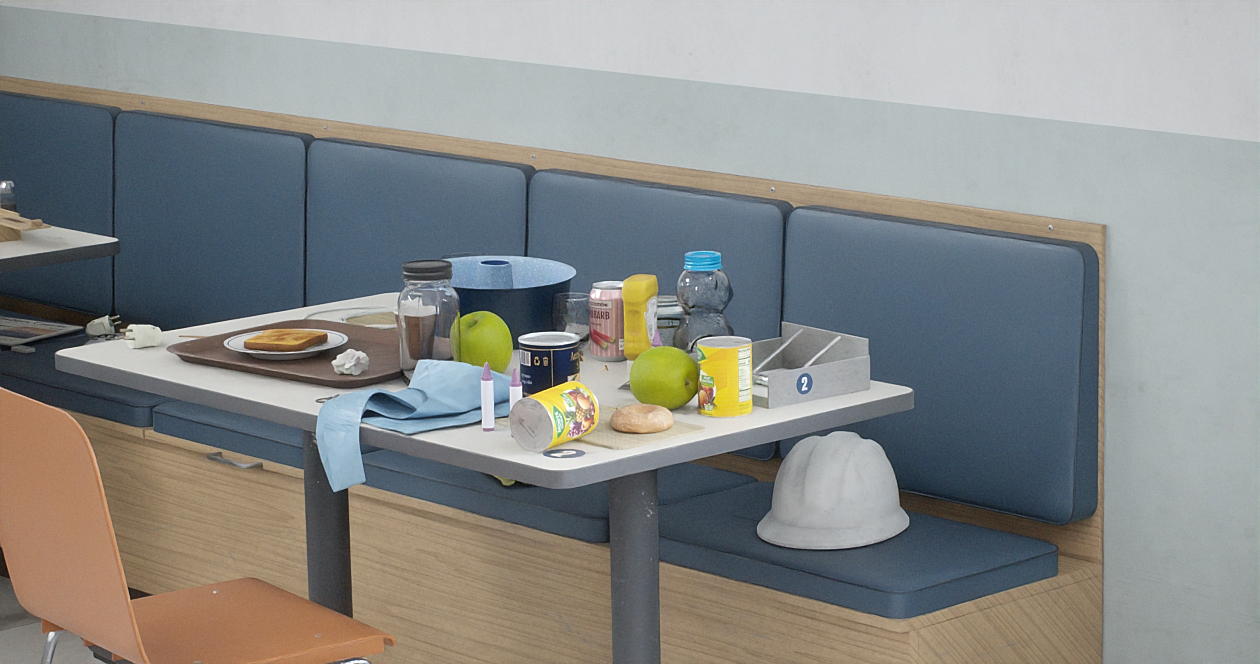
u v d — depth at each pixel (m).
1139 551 5.298
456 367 4.909
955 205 5.456
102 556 4.652
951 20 5.420
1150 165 5.172
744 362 4.844
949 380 5.445
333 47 6.575
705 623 5.385
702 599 5.382
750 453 5.790
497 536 5.728
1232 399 5.124
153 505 6.457
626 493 4.942
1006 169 5.382
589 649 5.598
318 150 6.576
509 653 5.750
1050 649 5.291
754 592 5.263
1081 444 5.284
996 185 5.402
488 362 5.110
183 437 6.324
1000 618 5.200
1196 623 5.236
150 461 6.443
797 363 5.134
